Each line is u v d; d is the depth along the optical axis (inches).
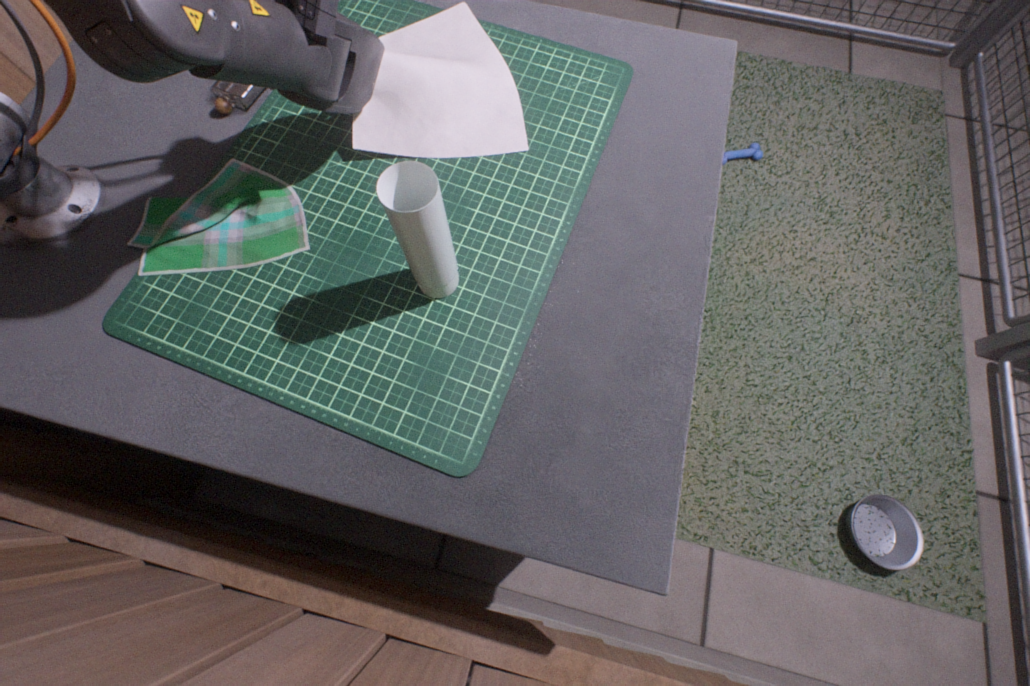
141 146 22.76
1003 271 46.46
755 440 43.44
